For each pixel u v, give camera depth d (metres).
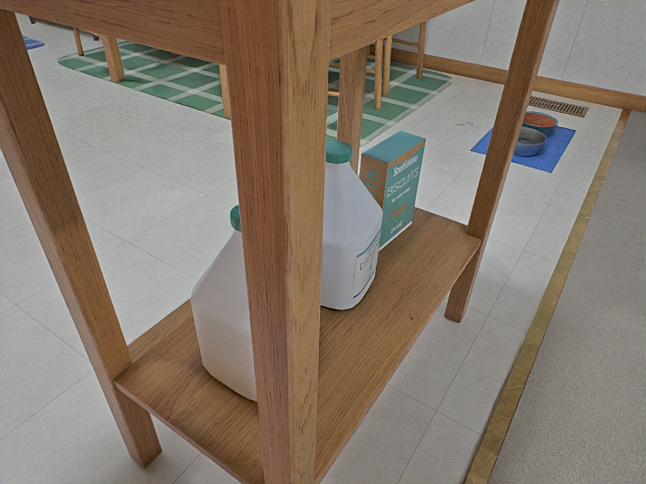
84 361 0.961
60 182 0.478
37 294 1.114
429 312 0.762
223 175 1.596
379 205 0.823
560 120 2.062
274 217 0.271
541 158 1.754
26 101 0.424
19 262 1.206
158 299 1.110
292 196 0.260
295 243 0.282
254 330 0.348
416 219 0.979
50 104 2.070
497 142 0.814
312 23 0.220
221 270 0.552
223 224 1.364
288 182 0.253
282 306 0.311
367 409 0.623
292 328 0.323
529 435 0.844
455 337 1.037
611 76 2.160
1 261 1.208
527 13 0.694
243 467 0.551
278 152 0.243
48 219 0.482
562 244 1.325
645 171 1.676
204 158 1.693
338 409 0.616
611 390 0.926
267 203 0.268
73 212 0.503
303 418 0.407
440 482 0.781
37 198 0.465
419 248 0.899
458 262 0.867
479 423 0.870
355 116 0.961
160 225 1.353
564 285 1.173
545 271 1.228
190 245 1.281
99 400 0.890
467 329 1.057
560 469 0.795
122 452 0.809
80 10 0.289
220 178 1.579
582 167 1.707
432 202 1.489
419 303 0.778
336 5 0.242
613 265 1.242
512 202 1.500
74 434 0.833
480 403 0.904
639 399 0.910
